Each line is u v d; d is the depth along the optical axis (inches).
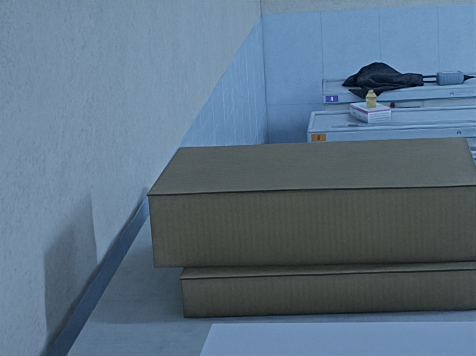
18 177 52.22
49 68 58.11
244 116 154.69
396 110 154.49
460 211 53.45
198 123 110.53
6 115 50.76
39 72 56.26
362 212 54.01
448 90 168.04
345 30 187.26
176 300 57.52
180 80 100.66
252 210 54.64
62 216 59.62
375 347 44.44
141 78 82.63
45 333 55.69
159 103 89.70
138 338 53.02
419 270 53.42
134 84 79.98
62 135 60.19
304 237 54.69
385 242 54.28
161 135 90.09
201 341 52.20
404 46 187.00
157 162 87.91
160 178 57.80
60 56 60.34
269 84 190.95
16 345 51.02
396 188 53.55
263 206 54.52
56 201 58.56
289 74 190.15
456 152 59.05
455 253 54.02
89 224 65.43
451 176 54.63
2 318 49.20
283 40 188.73
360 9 186.12
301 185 54.59
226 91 134.72
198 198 54.81
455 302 53.66
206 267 55.70
